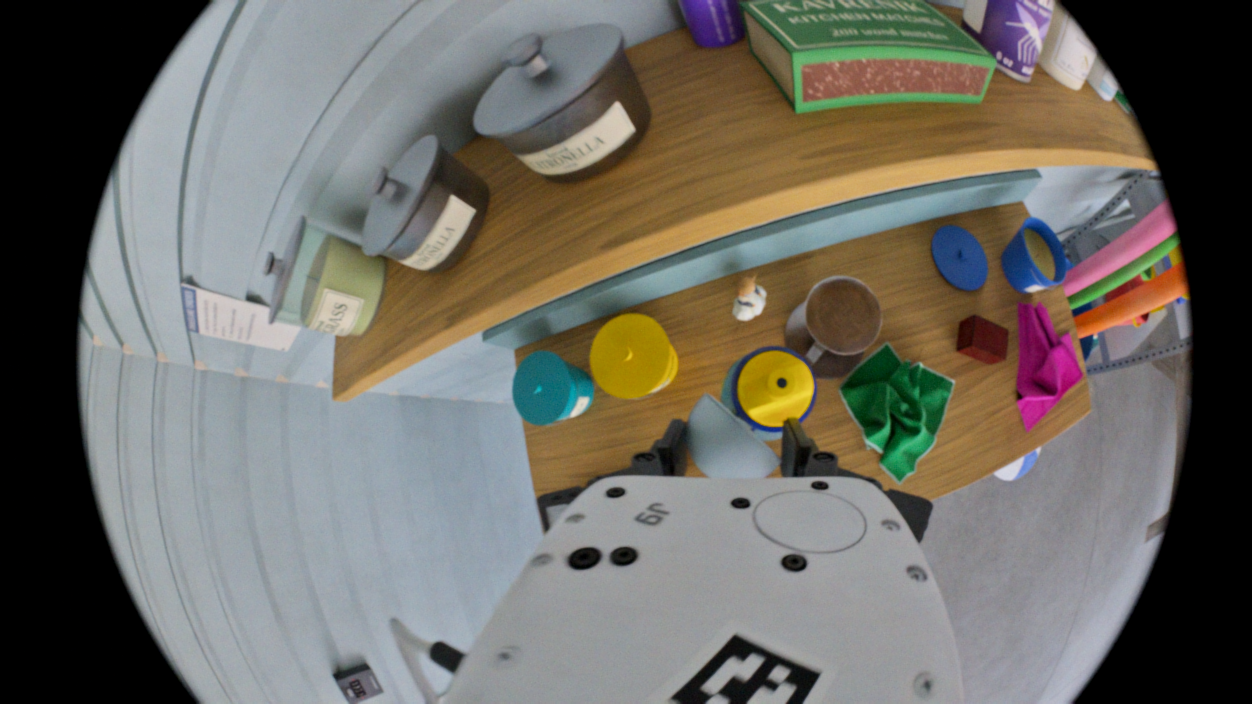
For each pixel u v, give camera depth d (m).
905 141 0.089
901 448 0.356
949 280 0.362
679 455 0.153
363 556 0.601
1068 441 0.591
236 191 0.118
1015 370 0.297
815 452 0.119
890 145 0.092
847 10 0.070
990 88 0.063
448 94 0.161
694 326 0.529
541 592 0.054
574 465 0.576
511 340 0.615
